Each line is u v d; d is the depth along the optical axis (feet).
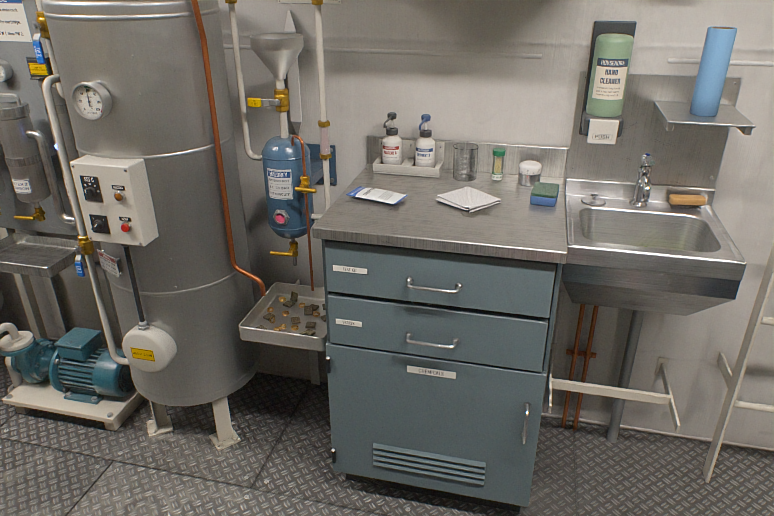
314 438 6.794
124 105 4.854
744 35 4.941
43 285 8.095
